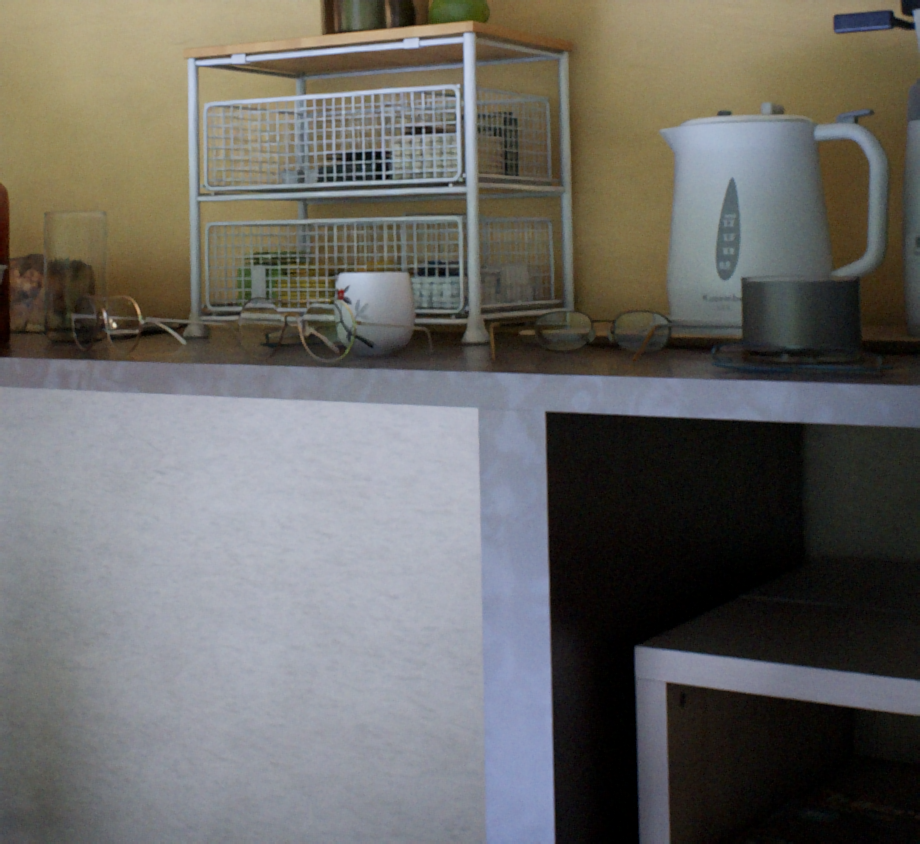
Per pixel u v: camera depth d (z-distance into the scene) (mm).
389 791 2130
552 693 1341
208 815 2282
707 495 1616
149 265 2367
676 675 1387
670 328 1588
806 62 1870
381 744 2139
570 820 1357
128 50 2400
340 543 2181
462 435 2089
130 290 2384
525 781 1349
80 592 2417
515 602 1359
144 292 2371
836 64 1852
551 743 1338
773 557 1753
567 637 1366
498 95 2077
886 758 1758
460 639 2082
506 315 1848
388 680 2136
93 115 2432
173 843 2313
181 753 2310
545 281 2035
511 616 1360
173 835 2313
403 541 2130
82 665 2411
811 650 1383
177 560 2324
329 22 1995
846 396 1220
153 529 2349
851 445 1830
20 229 2502
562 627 1359
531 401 1356
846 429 1834
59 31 2472
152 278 2363
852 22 1545
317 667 2195
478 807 2062
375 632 2149
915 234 1657
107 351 1746
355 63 2092
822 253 1673
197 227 2000
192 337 1985
